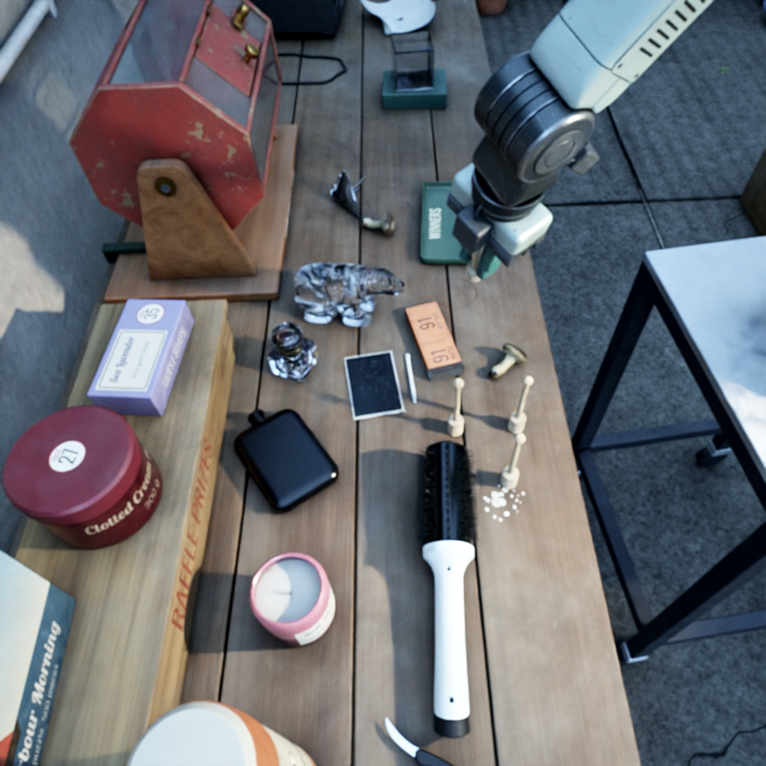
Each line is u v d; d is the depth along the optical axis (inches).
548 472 30.45
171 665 23.84
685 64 107.31
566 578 27.40
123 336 29.20
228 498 30.23
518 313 36.54
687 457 63.31
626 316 41.25
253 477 30.02
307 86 52.05
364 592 27.35
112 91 29.63
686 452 63.65
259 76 34.98
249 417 32.05
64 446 23.42
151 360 28.30
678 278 36.10
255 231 40.52
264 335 36.32
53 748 20.76
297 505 29.52
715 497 60.60
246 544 28.83
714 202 86.06
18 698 19.63
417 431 32.07
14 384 34.49
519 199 21.09
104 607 23.44
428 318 35.72
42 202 37.92
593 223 84.37
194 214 34.13
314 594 24.83
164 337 29.08
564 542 28.36
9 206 34.68
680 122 97.34
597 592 27.00
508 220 22.62
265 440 31.01
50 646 21.63
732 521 59.17
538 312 36.53
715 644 52.88
